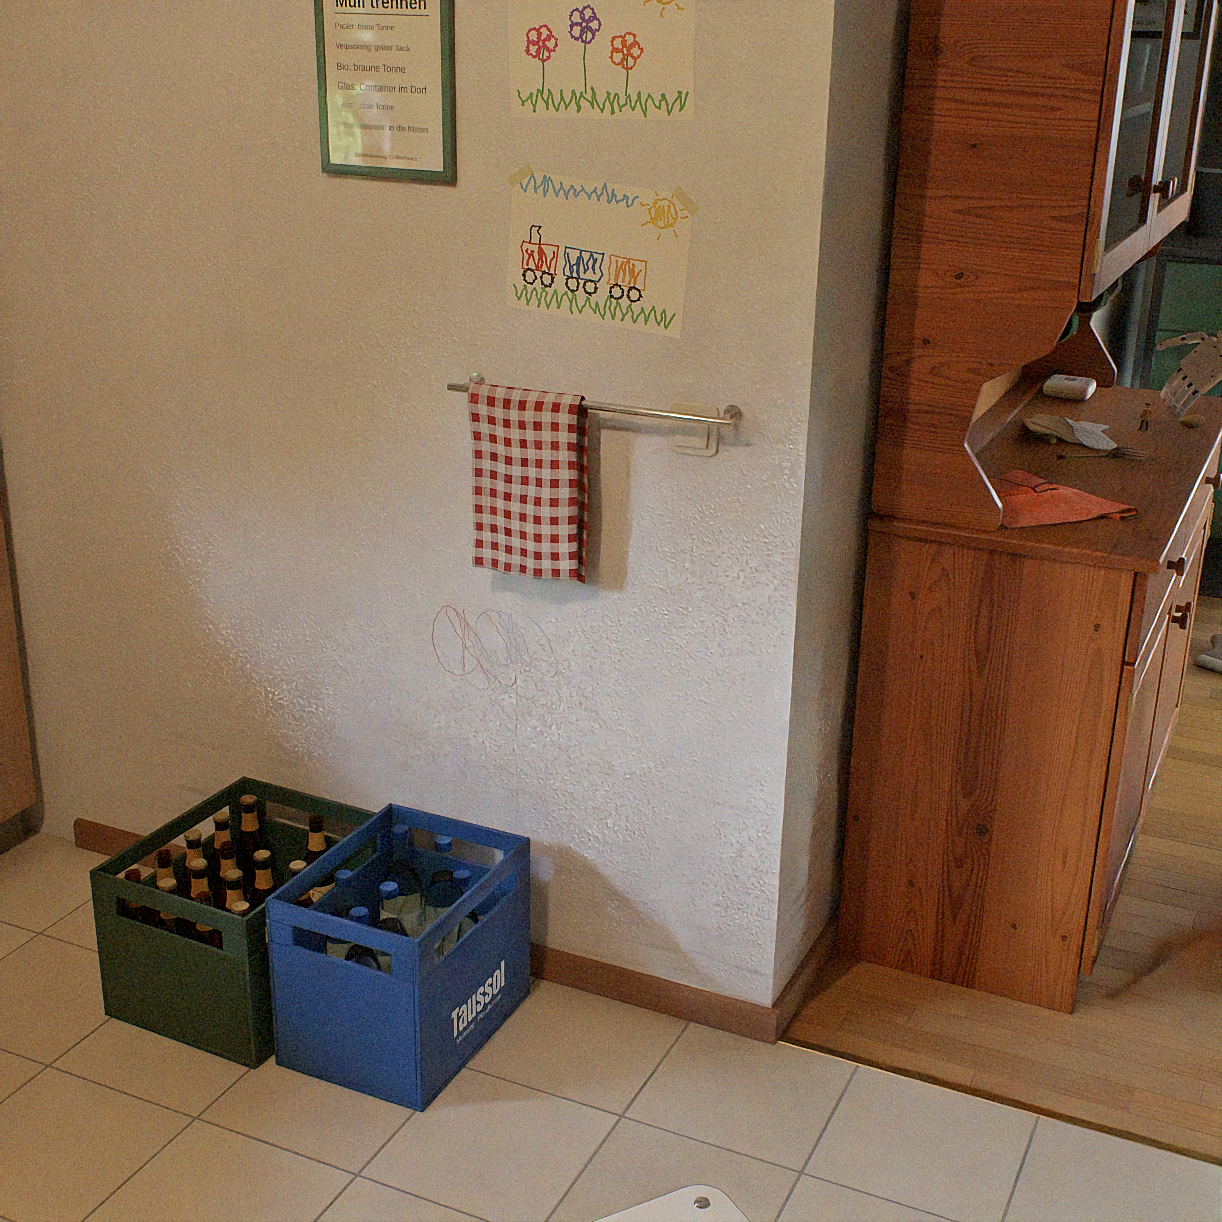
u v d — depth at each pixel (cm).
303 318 272.4
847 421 259.7
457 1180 244.2
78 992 287.5
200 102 267.4
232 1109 258.5
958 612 272.2
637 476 255.4
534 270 251.4
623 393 251.8
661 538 257.1
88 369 295.6
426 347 264.1
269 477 286.1
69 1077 265.2
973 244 252.0
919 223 254.4
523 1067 270.1
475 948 266.2
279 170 265.2
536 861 288.3
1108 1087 268.4
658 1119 258.4
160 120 271.8
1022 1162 250.8
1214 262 478.9
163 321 284.9
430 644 282.9
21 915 310.7
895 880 293.5
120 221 282.0
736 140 231.6
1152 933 313.1
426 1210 238.1
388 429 272.3
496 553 262.7
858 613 286.4
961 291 255.0
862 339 259.7
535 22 238.6
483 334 258.9
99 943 275.8
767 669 256.6
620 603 264.1
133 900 268.3
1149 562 254.2
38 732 331.8
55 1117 255.8
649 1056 273.6
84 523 308.1
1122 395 359.6
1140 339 578.4
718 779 266.9
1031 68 240.3
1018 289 251.3
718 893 274.1
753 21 225.3
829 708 279.2
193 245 277.1
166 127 271.7
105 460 300.9
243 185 269.0
